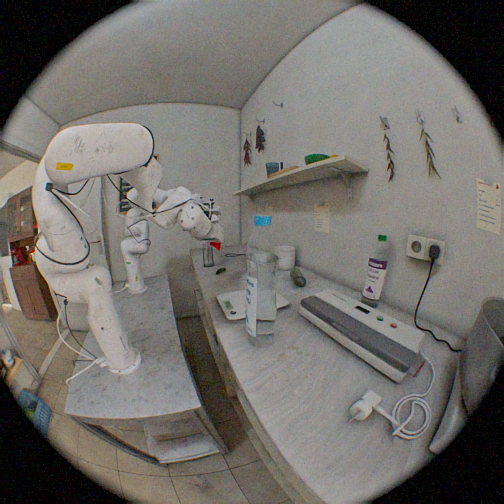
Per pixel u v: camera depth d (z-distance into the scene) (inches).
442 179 8.75
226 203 68.21
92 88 17.58
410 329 9.42
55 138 2.51
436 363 5.81
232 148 63.50
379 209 18.94
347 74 14.27
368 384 7.73
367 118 15.87
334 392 8.04
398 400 5.06
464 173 5.30
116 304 25.23
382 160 16.43
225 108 56.99
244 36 17.05
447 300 9.35
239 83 40.54
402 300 16.09
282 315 19.03
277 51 23.02
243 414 25.37
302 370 10.74
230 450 17.40
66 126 25.47
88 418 4.16
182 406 9.72
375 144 16.56
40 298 34.03
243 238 71.35
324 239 30.50
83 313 44.24
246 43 20.05
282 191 41.59
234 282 29.40
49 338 28.52
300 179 31.01
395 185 15.66
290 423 6.28
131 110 40.34
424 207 12.24
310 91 23.90
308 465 3.04
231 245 65.97
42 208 4.25
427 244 11.65
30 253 35.38
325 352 12.35
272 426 6.20
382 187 17.70
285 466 7.60
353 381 8.51
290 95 29.89
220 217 68.49
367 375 8.60
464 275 7.22
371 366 9.35
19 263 26.01
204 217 17.83
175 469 9.62
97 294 10.02
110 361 11.05
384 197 17.77
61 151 3.15
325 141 25.43
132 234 29.70
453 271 8.86
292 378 10.06
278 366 11.44
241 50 23.13
